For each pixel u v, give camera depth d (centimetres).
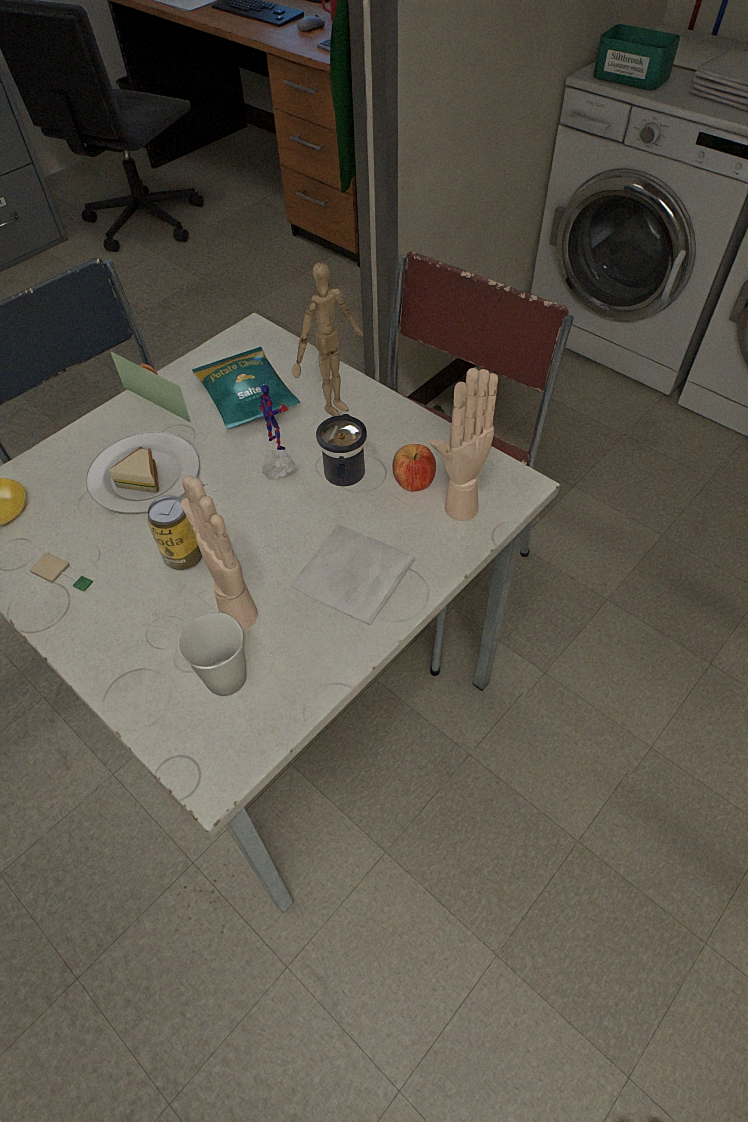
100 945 149.9
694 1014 139.5
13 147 286.2
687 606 196.0
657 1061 135.2
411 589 112.0
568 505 219.2
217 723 99.3
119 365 138.4
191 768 95.6
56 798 169.0
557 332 147.4
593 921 149.9
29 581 115.1
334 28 158.8
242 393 134.6
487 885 154.7
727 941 146.9
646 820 162.0
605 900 152.2
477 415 105.2
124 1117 132.5
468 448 107.6
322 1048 138.0
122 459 130.3
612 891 153.3
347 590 111.4
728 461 228.3
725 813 162.4
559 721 176.9
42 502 125.4
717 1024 138.4
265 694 101.8
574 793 166.1
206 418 137.4
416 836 161.3
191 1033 140.1
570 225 226.8
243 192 344.9
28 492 127.0
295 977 145.3
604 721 176.6
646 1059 135.5
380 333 211.7
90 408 252.9
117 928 151.8
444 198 195.4
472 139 190.9
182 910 153.5
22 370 160.3
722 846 158.1
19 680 188.3
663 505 218.1
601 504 219.0
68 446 133.8
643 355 242.5
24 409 253.7
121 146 280.3
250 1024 140.7
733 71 186.4
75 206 341.5
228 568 94.4
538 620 194.7
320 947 148.5
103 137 281.3
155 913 153.3
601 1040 137.4
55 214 312.6
